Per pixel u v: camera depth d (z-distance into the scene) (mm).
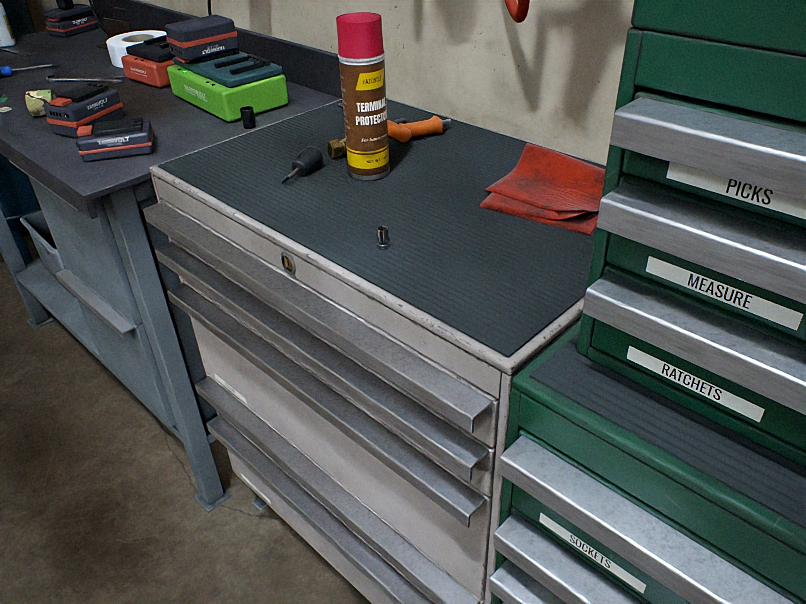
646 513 534
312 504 1233
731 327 472
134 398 1985
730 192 436
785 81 387
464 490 827
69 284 1522
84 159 1189
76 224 1345
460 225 909
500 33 1117
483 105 1211
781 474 487
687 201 461
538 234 882
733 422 518
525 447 594
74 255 1466
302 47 1450
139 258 1240
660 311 489
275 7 1508
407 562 1005
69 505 1676
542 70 1091
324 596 1457
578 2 996
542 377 579
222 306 1142
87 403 1974
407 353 786
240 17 1620
